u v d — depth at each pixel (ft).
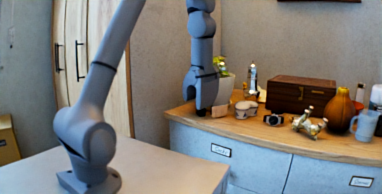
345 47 2.285
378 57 1.929
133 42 2.237
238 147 1.810
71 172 0.974
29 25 4.419
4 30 3.800
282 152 1.527
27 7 4.272
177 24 2.738
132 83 2.277
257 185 1.694
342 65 2.343
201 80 1.944
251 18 3.233
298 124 1.643
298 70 2.816
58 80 4.480
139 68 2.335
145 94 2.433
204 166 1.274
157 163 1.304
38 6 4.546
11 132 3.227
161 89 2.625
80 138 0.795
